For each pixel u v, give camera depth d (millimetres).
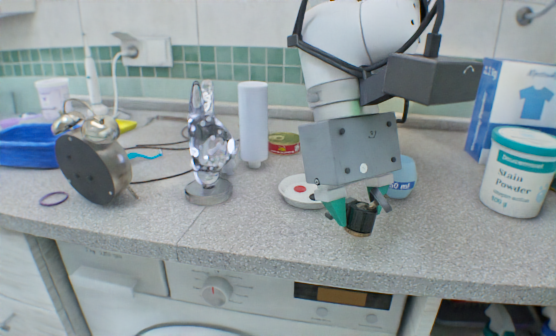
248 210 482
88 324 631
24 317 604
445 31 795
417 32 267
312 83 329
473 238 426
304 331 519
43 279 534
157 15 904
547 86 588
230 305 518
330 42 308
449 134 849
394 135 349
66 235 437
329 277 382
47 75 1045
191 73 956
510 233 436
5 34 1010
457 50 807
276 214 474
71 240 439
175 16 897
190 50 929
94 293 582
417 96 234
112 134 426
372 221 340
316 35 315
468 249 404
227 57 919
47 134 688
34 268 522
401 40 284
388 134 345
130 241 416
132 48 952
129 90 1014
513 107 613
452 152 725
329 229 442
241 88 551
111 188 448
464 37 792
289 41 329
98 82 1022
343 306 477
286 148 677
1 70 1071
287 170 616
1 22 994
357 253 396
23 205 472
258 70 919
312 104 335
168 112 991
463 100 249
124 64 969
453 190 554
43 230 443
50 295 550
